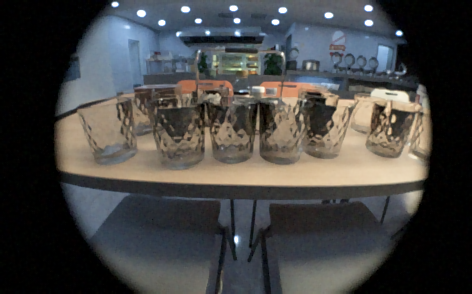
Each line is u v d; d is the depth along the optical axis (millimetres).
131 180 209
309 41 6136
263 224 1010
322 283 333
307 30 5988
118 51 4984
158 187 211
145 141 322
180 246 421
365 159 273
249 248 860
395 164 255
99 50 4143
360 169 244
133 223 475
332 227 485
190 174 226
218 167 244
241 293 648
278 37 7637
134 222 479
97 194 1155
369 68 6439
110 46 4577
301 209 559
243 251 843
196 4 4488
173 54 7924
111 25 4435
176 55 7827
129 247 400
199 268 368
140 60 6420
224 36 7042
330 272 357
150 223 484
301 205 579
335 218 518
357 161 266
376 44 6058
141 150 286
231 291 655
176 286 324
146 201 568
